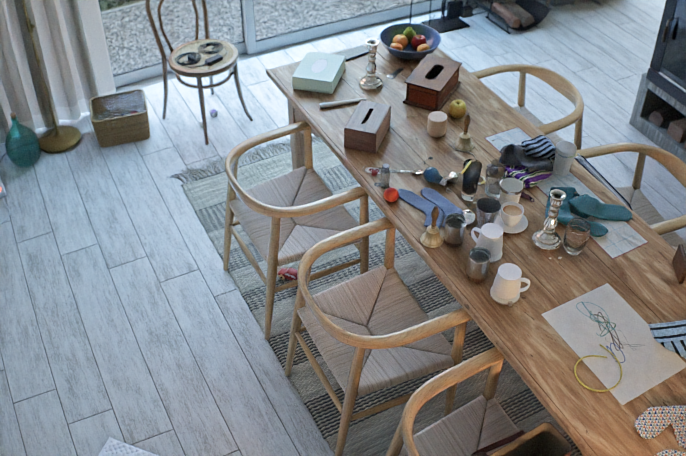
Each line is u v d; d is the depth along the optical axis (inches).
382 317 112.72
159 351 129.68
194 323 134.38
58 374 125.73
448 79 128.81
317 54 139.17
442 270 101.75
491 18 218.81
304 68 135.50
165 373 126.16
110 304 137.80
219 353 129.34
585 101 185.80
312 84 133.08
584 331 93.14
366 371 104.84
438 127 122.15
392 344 95.68
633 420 82.89
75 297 139.10
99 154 171.97
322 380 110.31
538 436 87.29
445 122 122.09
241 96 175.98
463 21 216.09
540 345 91.76
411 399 89.11
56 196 161.09
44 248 149.01
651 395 85.36
